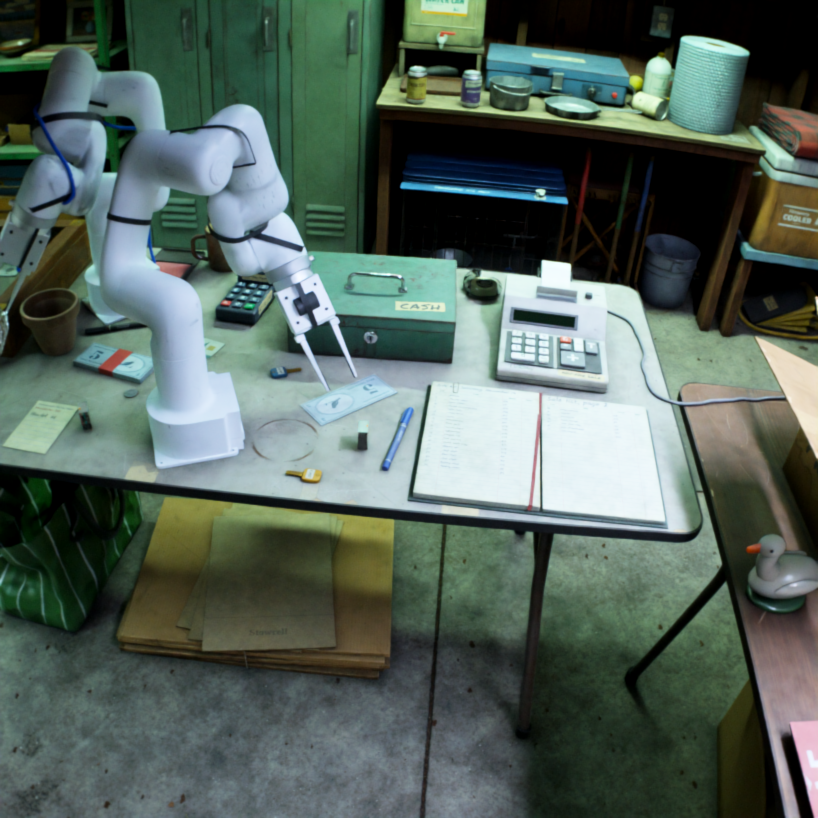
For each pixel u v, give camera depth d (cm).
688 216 344.3
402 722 164.5
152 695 164.1
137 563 194.0
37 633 173.3
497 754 159.4
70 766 147.5
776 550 94.9
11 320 134.5
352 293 142.8
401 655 178.6
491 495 114.3
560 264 156.9
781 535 112.6
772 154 256.8
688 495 118.8
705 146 253.4
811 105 304.8
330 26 253.1
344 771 154.1
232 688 167.8
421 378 138.7
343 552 193.0
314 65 262.3
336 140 279.8
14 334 136.2
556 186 274.1
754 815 128.0
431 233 350.8
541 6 292.2
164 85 268.6
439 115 255.2
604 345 145.1
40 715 156.0
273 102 271.6
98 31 255.7
